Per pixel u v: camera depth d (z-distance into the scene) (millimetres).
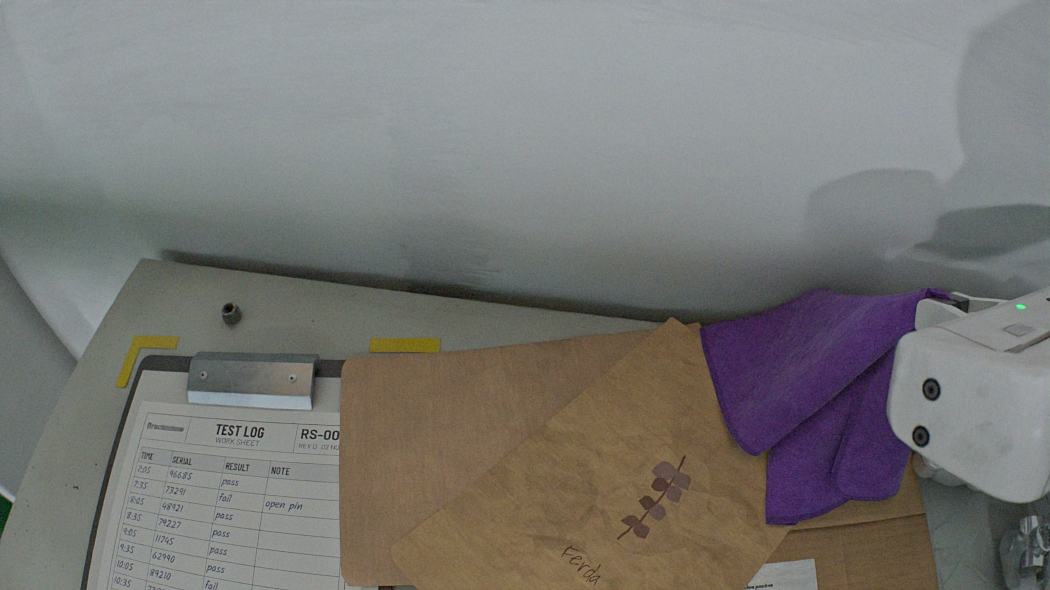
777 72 286
